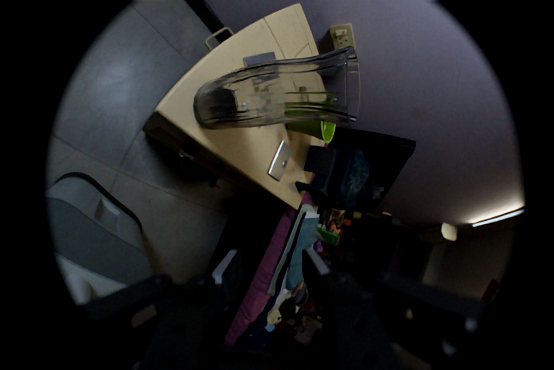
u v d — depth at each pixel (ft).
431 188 2.951
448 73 0.780
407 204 4.634
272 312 2.899
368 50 1.200
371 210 6.925
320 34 1.266
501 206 1.290
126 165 1.303
